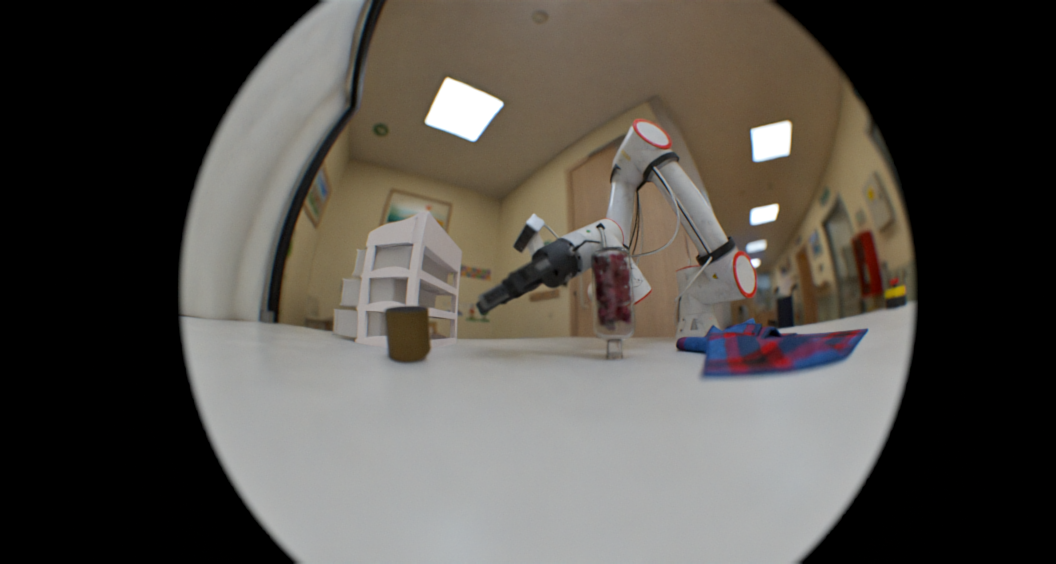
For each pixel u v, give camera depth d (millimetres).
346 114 382
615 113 1402
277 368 62
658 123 1138
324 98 203
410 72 778
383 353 250
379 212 1772
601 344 566
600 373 209
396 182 1901
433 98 1114
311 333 285
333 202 1363
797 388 57
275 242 264
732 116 996
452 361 262
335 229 1408
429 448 59
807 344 82
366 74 590
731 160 1566
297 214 328
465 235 2513
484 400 125
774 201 1930
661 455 55
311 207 937
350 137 1150
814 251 1731
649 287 389
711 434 58
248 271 146
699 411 83
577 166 1764
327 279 1345
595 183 1597
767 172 1460
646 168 435
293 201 297
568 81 1110
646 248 1234
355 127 1066
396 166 1848
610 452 64
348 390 89
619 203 531
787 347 104
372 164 1661
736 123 1050
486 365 253
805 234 1991
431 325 1961
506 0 368
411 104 1102
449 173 2198
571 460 61
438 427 78
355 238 1581
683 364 207
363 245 1647
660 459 53
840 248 1206
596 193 1582
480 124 1529
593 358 317
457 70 903
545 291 1906
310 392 62
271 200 191
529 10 470
